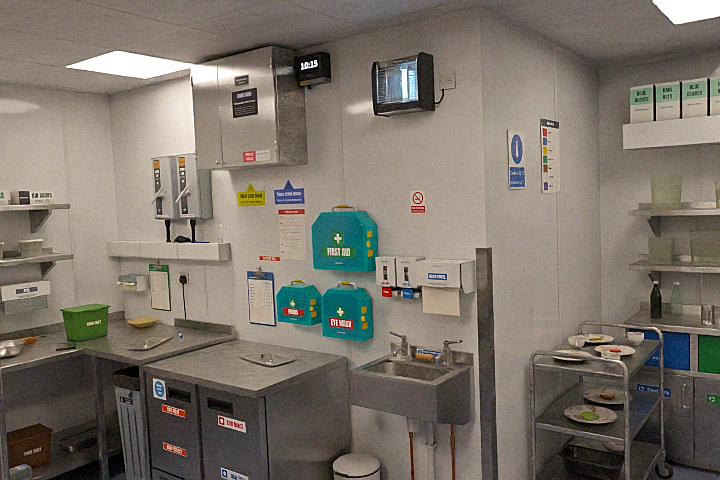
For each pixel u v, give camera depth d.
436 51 2.950
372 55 3.173
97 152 4.570
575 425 3.213
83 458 3.833
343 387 3.374
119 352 3.585
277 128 3.297
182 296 4.293
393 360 3.121
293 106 3.393
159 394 3.334
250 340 3.909
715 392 3.648
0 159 4.030
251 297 3.856
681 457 3.788
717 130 3.641
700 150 3.963
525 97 3.243
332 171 3.395
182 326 4.231
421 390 2.717
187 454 3.227
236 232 3.905
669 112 3.816
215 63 3.527
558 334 3.689
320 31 3.118
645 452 3.588
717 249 3.953
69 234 4.405
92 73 3.874
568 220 3.817
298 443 3.085
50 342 3.986
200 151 3.668
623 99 4.218
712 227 3.960
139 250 4.385
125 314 4.740
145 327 4.347
